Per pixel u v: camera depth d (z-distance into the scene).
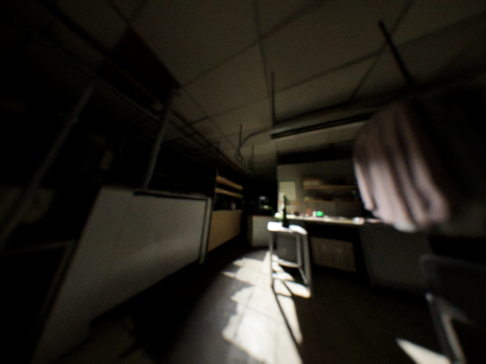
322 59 1.184
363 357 0.762
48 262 0.914
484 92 0.437
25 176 0.629
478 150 0.422
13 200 0.618
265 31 1.024
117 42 1.152
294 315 1.030
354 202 2.036
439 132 0.470
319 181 2.344
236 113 1.941
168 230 1.334
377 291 1.414
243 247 2.610
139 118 2.217
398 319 1.053
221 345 0.783
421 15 0.887
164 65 1.324
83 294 0.742
